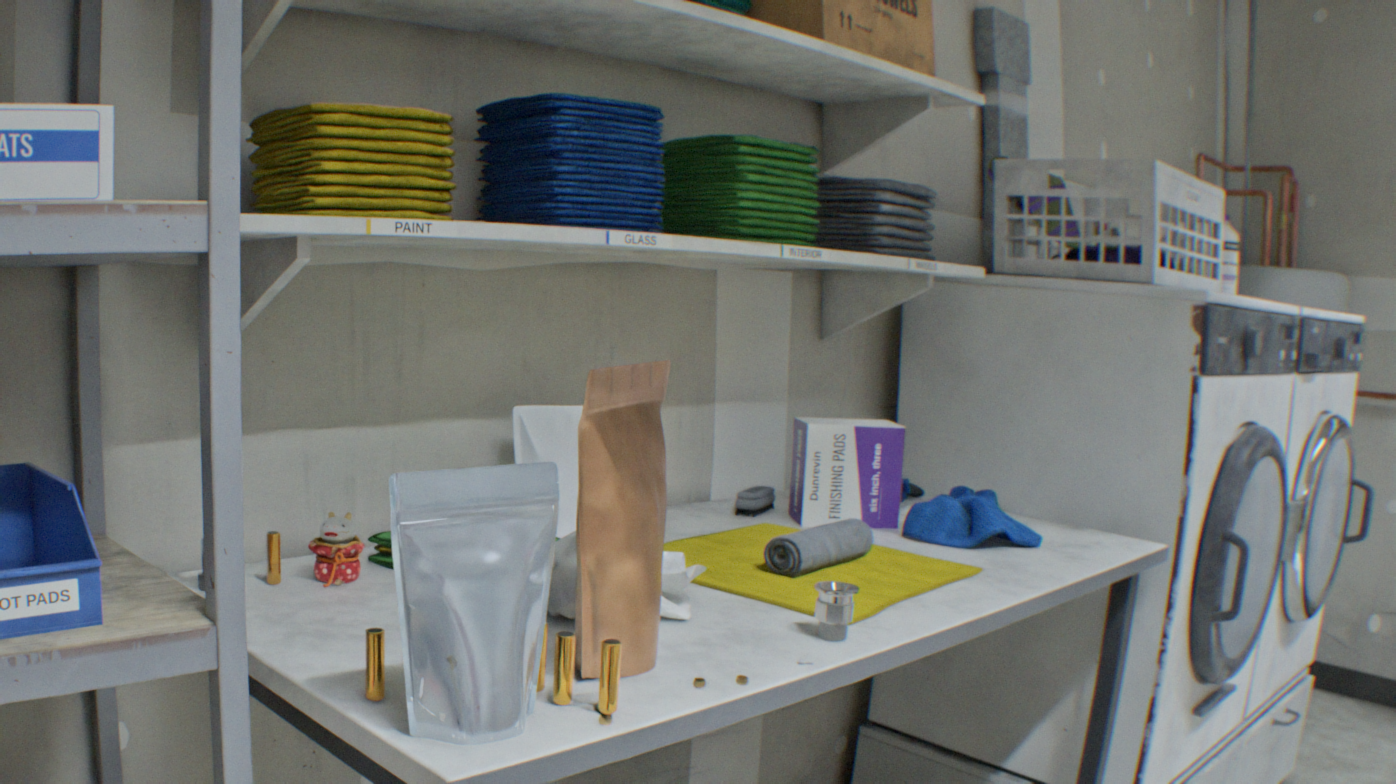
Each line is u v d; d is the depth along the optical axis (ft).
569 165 4.694
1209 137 10.631
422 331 5.378
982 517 5.379
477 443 5.657
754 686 3.490
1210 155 10.695
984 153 7.745
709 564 5.028
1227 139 10.880
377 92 5.031
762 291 6.603
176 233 3.120
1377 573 9.970
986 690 6.776
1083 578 4.761
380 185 4.187
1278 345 6.114
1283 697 7.767
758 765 7.359
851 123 6.505
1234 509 5.560
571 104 4.583
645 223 4.883
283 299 4.969
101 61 4.335
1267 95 10.387
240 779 3.510
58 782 4.768
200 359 3.295
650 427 3.676
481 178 5.108
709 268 6.330
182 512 4.885
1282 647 7.384
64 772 4.777
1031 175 6.372
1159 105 9.711
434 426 5.505
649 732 3.212
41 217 2.907
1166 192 5.787
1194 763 6.535
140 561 4.139
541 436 5.523
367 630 3.363
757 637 3.993
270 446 5.058
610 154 4.749
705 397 6.475
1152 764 5.828
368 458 5.338
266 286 4.306
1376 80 9.469
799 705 7.495
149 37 4.421
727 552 5.258
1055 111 8.404
